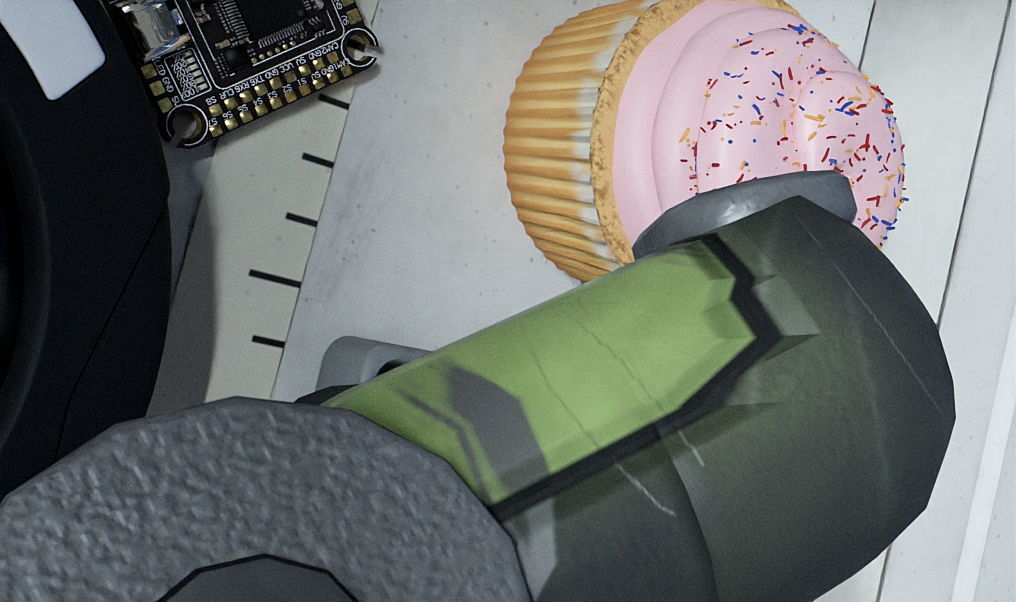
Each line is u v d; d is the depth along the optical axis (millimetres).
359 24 259
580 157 268
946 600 324
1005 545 332
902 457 62
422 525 50
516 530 52
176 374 244
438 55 275
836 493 59
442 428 53
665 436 56
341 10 256
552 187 277
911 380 62
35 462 213
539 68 284
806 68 276
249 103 246
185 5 237
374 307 270
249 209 251
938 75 374
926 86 375
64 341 214
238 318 251
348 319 266
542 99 279
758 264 60
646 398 56
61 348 214
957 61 372
